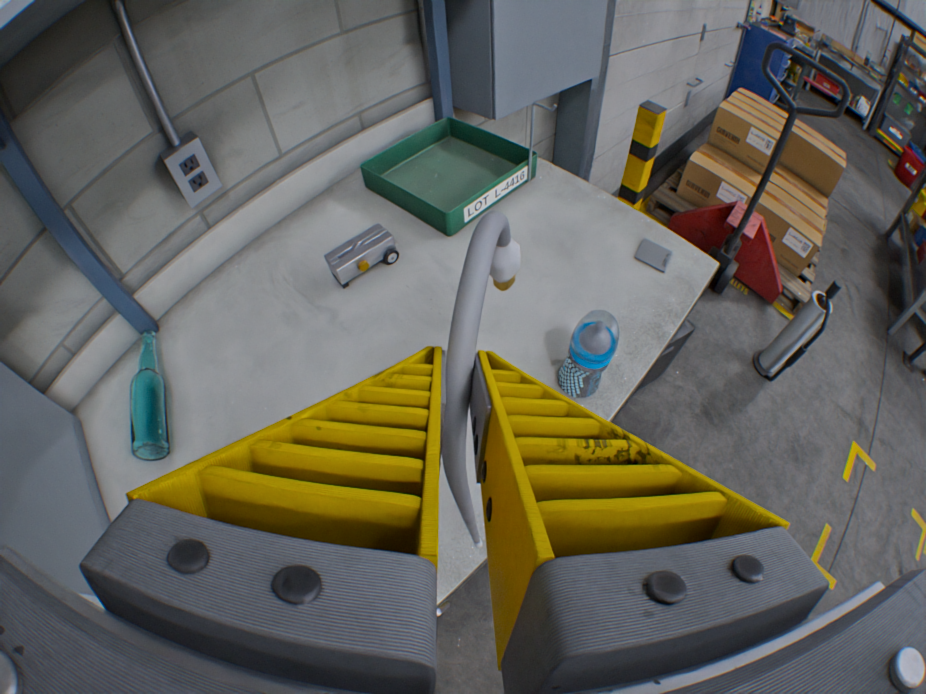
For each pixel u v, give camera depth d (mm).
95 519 427
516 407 80
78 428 539
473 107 928
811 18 3098
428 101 879
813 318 1162
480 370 99
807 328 1210
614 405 554
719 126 1726
